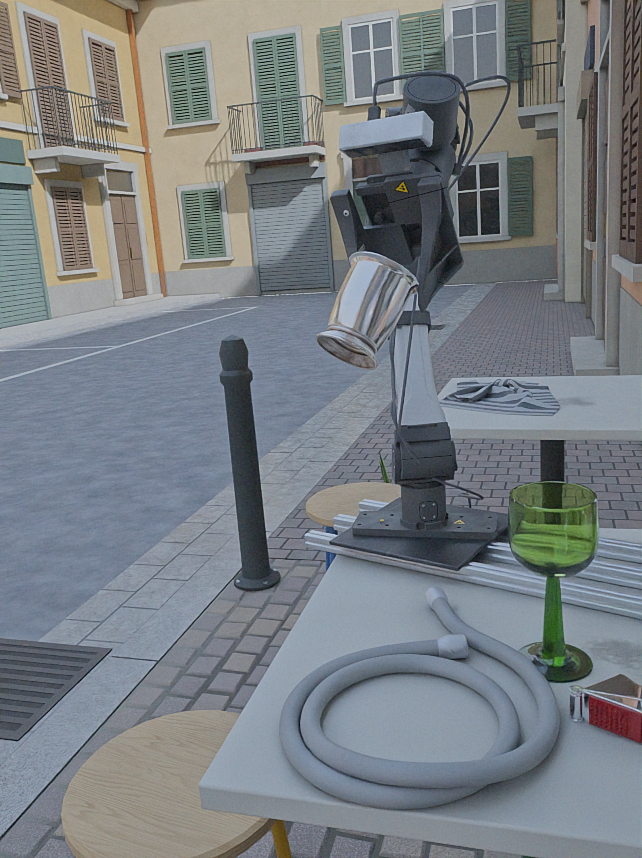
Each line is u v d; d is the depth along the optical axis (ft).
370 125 2.404
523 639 2.673
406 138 2.342
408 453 3.267
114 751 3.743
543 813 1.883
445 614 2.762
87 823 3.285
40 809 5.499
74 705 6.730
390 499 6.986
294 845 4.990
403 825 1.929
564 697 2.332
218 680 6.944
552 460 6.297
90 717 6.537
